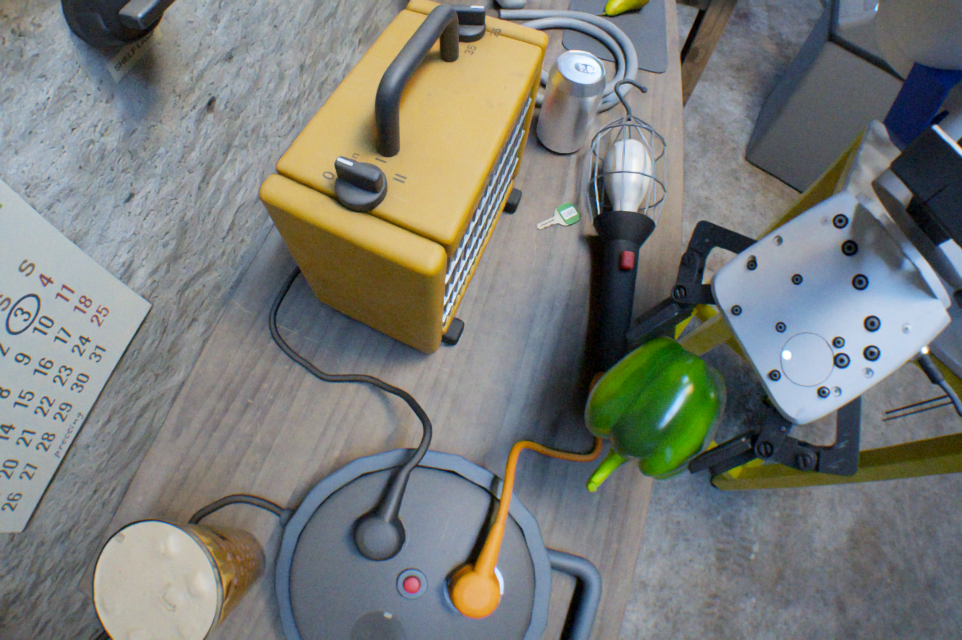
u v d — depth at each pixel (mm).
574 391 402
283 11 450
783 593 721
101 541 317
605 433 258
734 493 899
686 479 943
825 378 173
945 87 157
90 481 307
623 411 251
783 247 211
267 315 467
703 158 1571
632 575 292
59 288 260
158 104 324
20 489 234
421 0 417
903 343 151
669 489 935
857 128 1154
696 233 268
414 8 412
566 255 493
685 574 798
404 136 318
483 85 345
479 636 231
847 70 1091
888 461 461
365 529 262
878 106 1068
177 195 368
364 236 274
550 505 339
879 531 751
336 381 417
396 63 280
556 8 769
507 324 450
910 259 151
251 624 282
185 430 390
